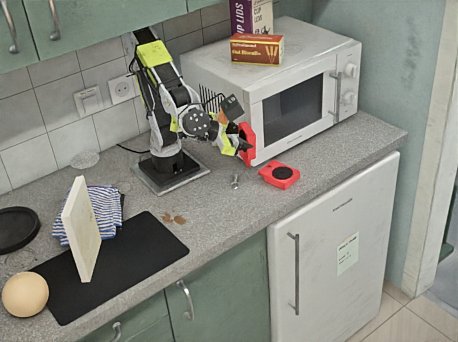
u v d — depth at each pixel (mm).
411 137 2006
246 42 1602
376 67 2005
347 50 1689
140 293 1311
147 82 1440
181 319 1519
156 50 1442
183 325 1536
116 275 1343
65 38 1231
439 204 2090
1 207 1607
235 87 1553
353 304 2064
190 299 1436
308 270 1752
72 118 1695
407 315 2292
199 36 1860
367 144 1729
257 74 1584
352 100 1770
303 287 1778
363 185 1737
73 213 1232
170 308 1469
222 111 1406
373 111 2108
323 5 2094
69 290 1314
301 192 1558
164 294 1442
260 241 1592
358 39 2021
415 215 2133
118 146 1831
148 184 1629
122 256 1396
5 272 1386
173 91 1379
